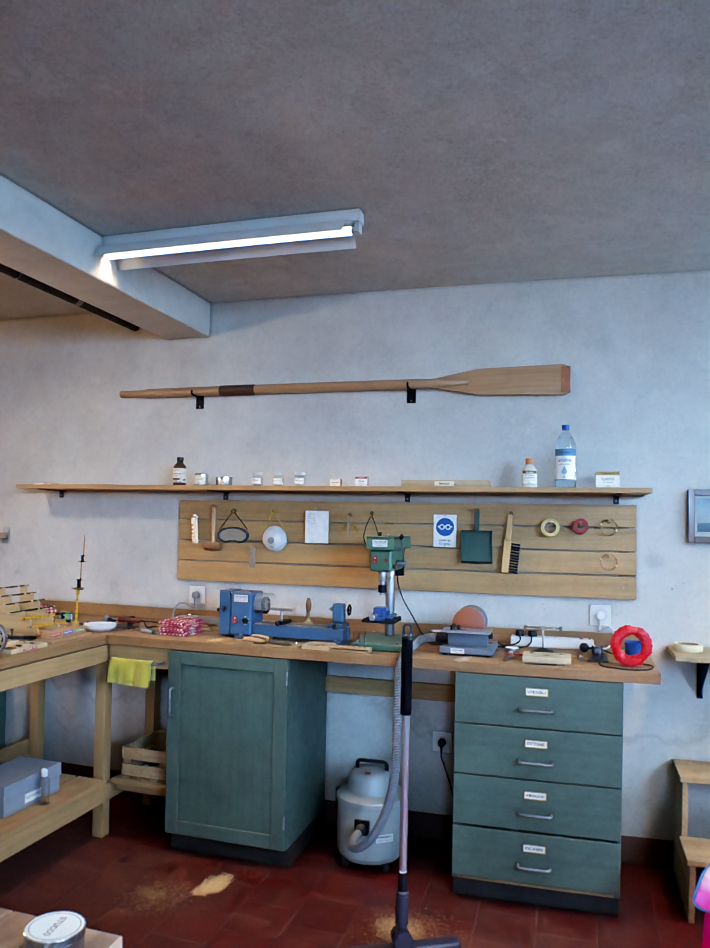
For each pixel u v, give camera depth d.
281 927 2.381
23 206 2.315
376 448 3.284
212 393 3.484
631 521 2.945
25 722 3.710
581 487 2.818
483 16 1.485
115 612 3.579
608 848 2.444
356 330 3.348
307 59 1.645
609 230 2.578
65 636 2.877
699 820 2.815
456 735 2.613
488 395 3.160
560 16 1.476
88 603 3.626
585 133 1.934
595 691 2.492
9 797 2.619
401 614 3.203
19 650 2.570
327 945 2.282
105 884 2.629
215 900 2.545
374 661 2.714
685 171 2.122
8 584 3.793
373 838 2.522
